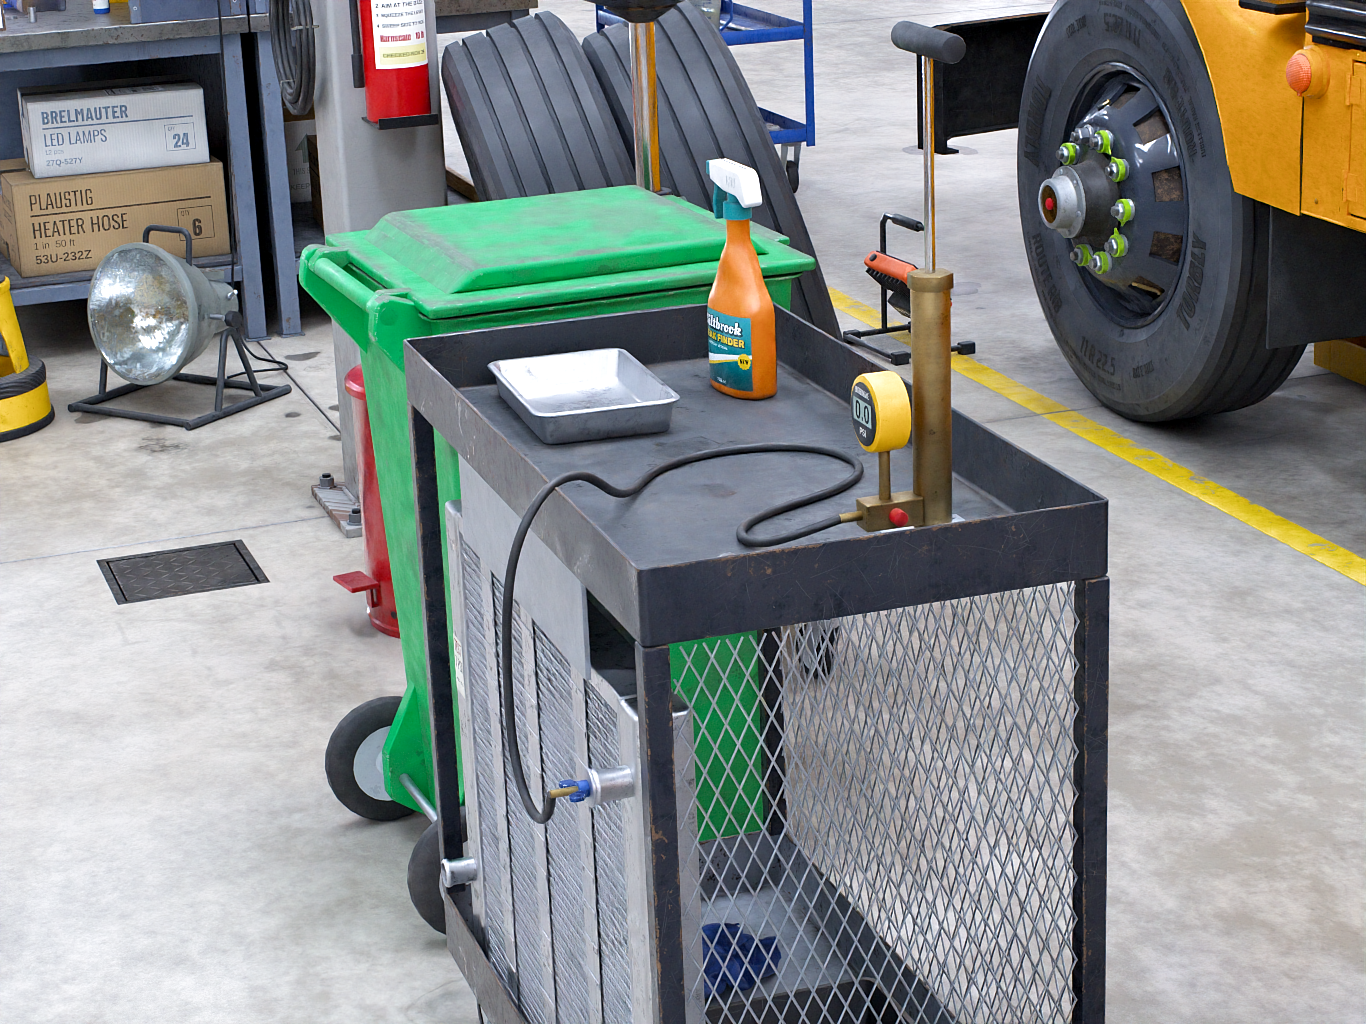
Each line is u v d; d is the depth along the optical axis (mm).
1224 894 3804
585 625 2579
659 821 2414
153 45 6877
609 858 2656
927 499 2576
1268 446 5880
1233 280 5576
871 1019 3134
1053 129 6229
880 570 2415
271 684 4738
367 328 3860
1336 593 4969
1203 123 5566
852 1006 3135
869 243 8037
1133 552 5236
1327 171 5009
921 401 2549
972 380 6501
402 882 3947
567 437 2964
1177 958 3626
